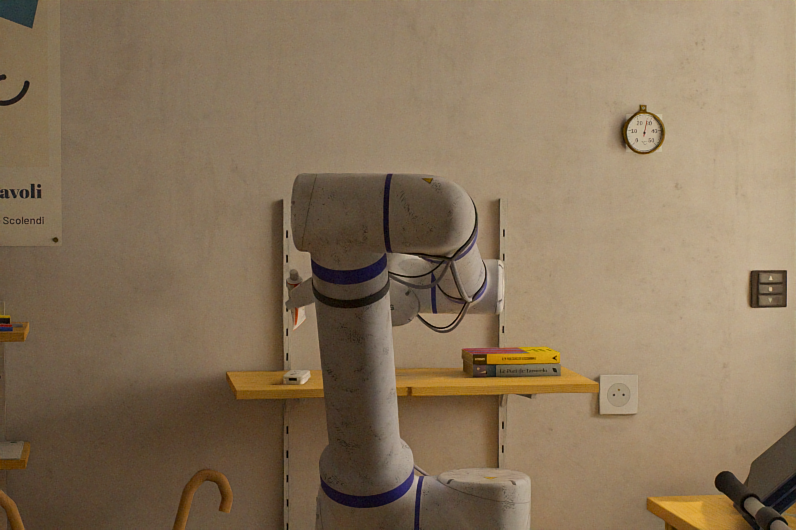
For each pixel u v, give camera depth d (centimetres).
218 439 367.3
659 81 378.0
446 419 374.7
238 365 367.1
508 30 372.2
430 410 374.0
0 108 356.5
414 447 373.9
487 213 373.7
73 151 359.4
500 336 374.3
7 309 359.0
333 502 296.9
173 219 363.3
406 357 372.6
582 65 375.2
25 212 358.4
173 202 363.1
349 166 368.5
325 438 370.8
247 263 366.2
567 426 379.0
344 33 366.8
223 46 363.0
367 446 290.3
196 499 367.2
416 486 301.0
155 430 365.1
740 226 382.6
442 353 373.8
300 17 365.2
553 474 379.0
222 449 367.5
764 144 382.5
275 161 366.0
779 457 355.4
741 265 383.2
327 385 287.0
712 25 379.2
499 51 372.2
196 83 362.6
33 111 357.5
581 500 380.3
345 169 368.4
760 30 381.0
